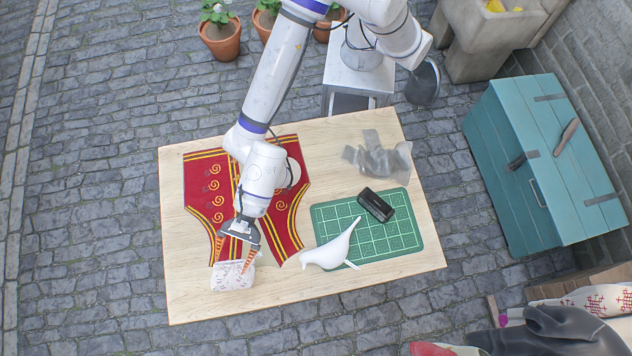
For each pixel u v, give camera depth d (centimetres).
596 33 146.8
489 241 191.5
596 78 153.0
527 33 177.1
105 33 246.4
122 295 176.2
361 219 118.5
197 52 238.8
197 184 121.7
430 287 181.9
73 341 166.0
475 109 195.8
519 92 172.3
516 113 167.1
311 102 224.0
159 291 177.9
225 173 123.7
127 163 205.3
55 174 201.8
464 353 72.5
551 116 167.3
